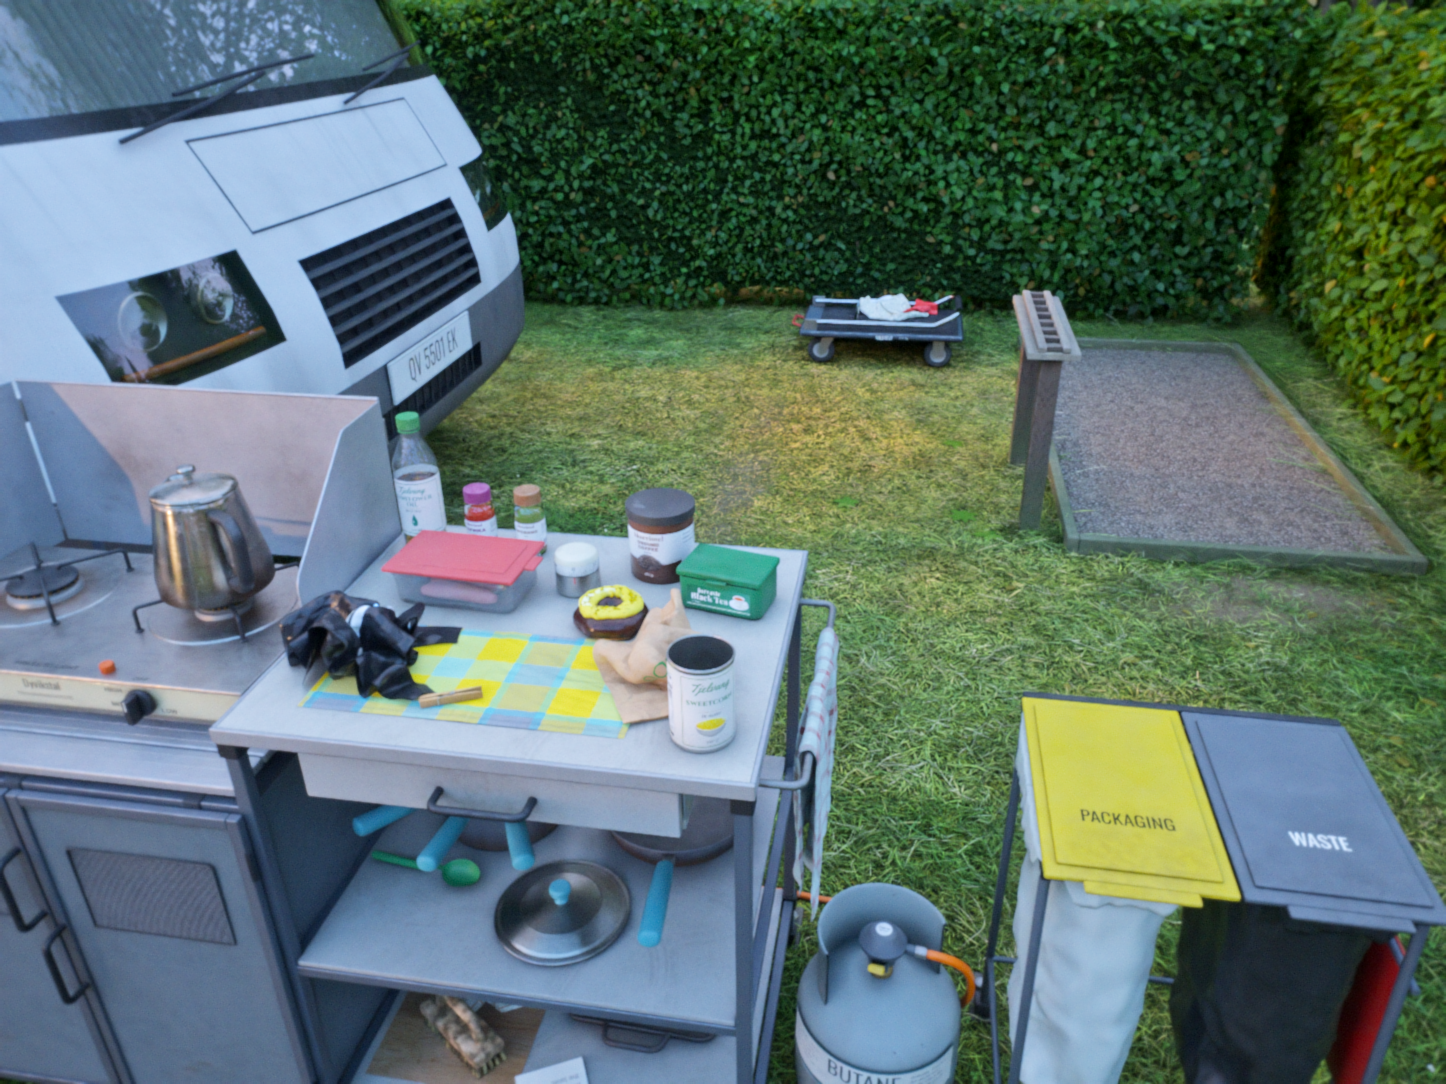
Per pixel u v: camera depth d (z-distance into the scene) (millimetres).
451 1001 1579
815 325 4842
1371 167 4200
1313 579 3091
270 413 1607
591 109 5263
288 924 1365
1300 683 2627
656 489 1516
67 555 1633
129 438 1672
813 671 2681
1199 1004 1398
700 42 5047
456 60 5273
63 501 1752
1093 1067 1374
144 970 1428
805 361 4966
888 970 1517
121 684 1332
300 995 1415
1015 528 3395
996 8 4747
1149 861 1194
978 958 1894
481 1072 1570
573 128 5326
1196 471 3763
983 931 1937
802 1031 1535
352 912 1463
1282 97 5000
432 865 1371
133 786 1309
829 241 5370
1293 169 4997
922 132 5031
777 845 1579
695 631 1289
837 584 3070
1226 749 1368
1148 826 1243
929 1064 1465
